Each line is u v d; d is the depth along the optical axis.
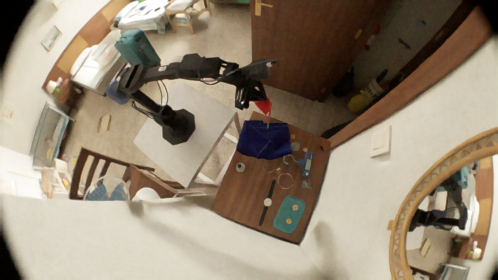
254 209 0.682
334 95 1.748
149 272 0.152
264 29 1.029
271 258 0.406
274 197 0.695
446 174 0.124
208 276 0.217
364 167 0.419
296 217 0.669
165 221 0.356
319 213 0.610
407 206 0.204
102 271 0.092
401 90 0.291
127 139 1.609
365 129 0.472
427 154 0.188
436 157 0.162
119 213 0.249
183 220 0.430
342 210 0.450
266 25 0.985
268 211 0.680
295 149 0.701
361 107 1.523
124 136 1.619
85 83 1.320
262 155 0.715
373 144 0.383
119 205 0.279
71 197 0.542
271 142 0.730
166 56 1.932
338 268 0.317
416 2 0.393
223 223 0.590
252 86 0.455
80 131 1.645
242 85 0.417
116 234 0.181
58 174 1.217
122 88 0.345
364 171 0.412
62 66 1.118
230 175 0.717
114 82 1.418
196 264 0.239
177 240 0.295
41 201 0.073
